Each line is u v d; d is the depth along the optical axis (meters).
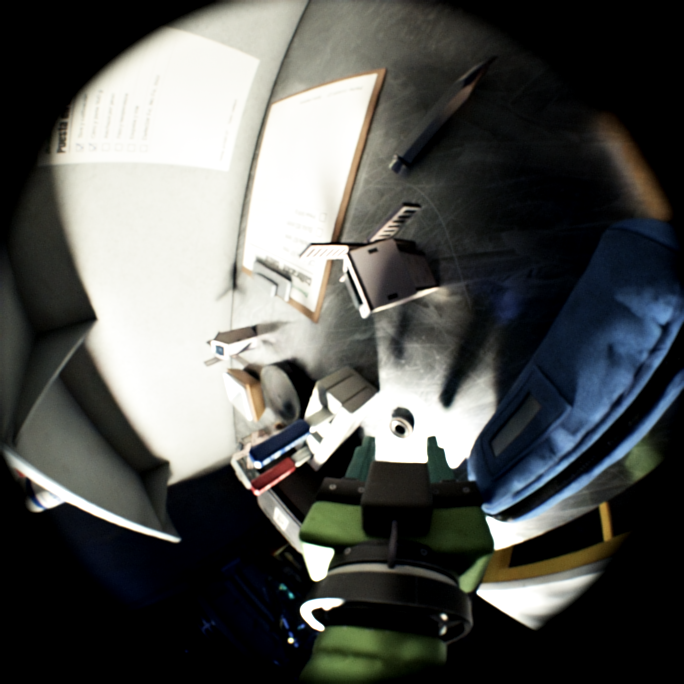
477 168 0.123
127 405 0.366
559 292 0.110
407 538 0.071
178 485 0.710
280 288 0.303
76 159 0.114
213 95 0.187
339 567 0.061
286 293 0.296
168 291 0.337
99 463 0.253
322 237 0.239
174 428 0.518
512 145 0.099
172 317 0.370
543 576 0.105
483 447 0.111
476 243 0.143
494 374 0.156
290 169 0.246
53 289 0.168
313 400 0.238
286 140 0.237
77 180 0.131
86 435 0.249
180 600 4.614
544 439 0.073
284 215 0.274
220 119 0.221
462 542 0.061
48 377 0.139
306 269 0.270
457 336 0.172
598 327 0.057
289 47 0.182
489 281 0.144
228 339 0.373
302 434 0.193
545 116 0.073
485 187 0.125
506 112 0.090
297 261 0.277
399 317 0.206
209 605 6.539
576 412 0.061
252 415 0.438
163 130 0.178
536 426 0.078
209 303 0.421
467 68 0.089
